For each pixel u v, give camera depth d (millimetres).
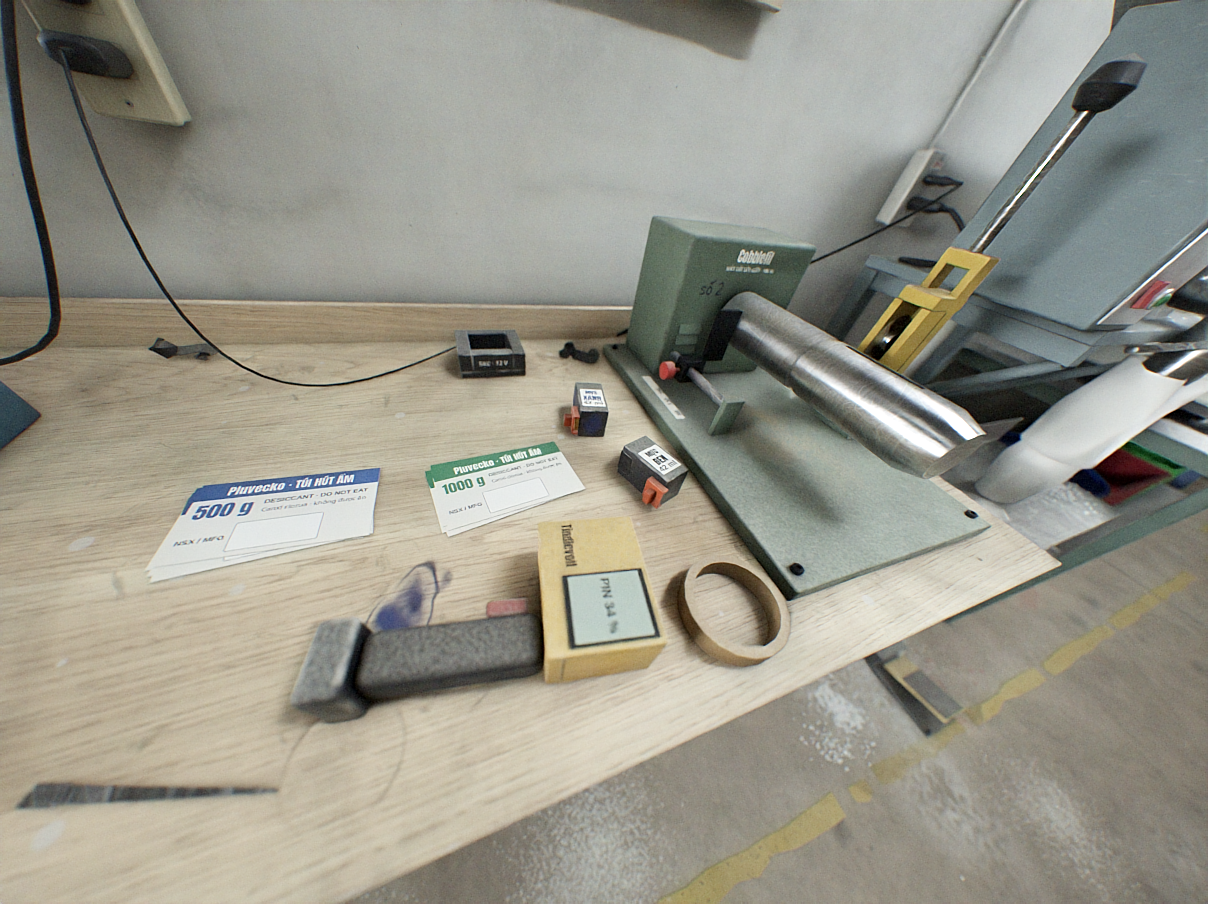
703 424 483
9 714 201
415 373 514
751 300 470
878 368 345
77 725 201
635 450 383
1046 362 490
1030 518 686
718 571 330
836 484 426
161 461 341
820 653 291
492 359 512
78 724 201
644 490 375
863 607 328
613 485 401
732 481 404
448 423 441
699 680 263
